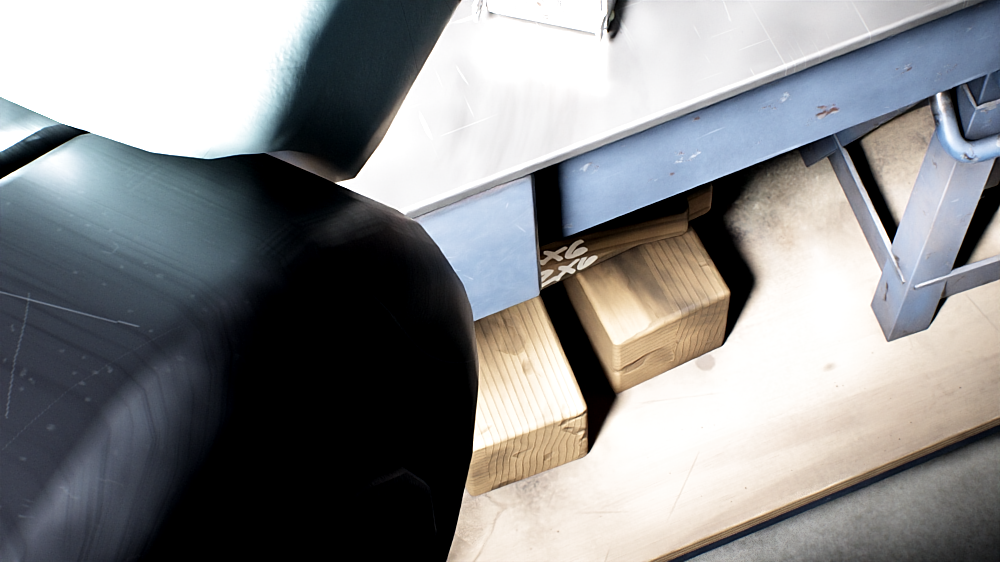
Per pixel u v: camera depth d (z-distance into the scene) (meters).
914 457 1.373
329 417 0.145
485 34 0.777
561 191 0.830
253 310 0.134
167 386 0.127
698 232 1.446
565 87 0.764
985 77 1.243
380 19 0.161
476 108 0.761
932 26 0.834
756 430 1.374
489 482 1.344
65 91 0.143
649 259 1.338
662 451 1.370
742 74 0.762
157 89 0.144
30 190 0.139
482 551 1.344
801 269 1.428
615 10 0.778
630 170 0.839
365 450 0.157
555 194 0.831
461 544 1.346
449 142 0.755
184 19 0.145
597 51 0.770
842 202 1.451
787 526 1.586
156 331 0.130
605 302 1.325
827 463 1.360
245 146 0.149
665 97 0.759
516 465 1.334
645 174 0.847
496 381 1.303
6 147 0.145
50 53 0.144
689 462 1.365
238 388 0.131
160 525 0.125
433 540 0.176
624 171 0.837
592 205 0.853
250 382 0.132
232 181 0.148
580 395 1.297
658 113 0.756
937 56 0.860
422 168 0.751
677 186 0.869
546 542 1.345
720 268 1.431
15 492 0.121
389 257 0.151
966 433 1.373
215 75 0.146
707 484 1.357
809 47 0.766
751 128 0.849
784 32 0.770
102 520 0.122
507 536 1.348
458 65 0.771
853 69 0.840
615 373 1.357
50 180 0.141
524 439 1.298
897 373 1.387
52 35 0.145
